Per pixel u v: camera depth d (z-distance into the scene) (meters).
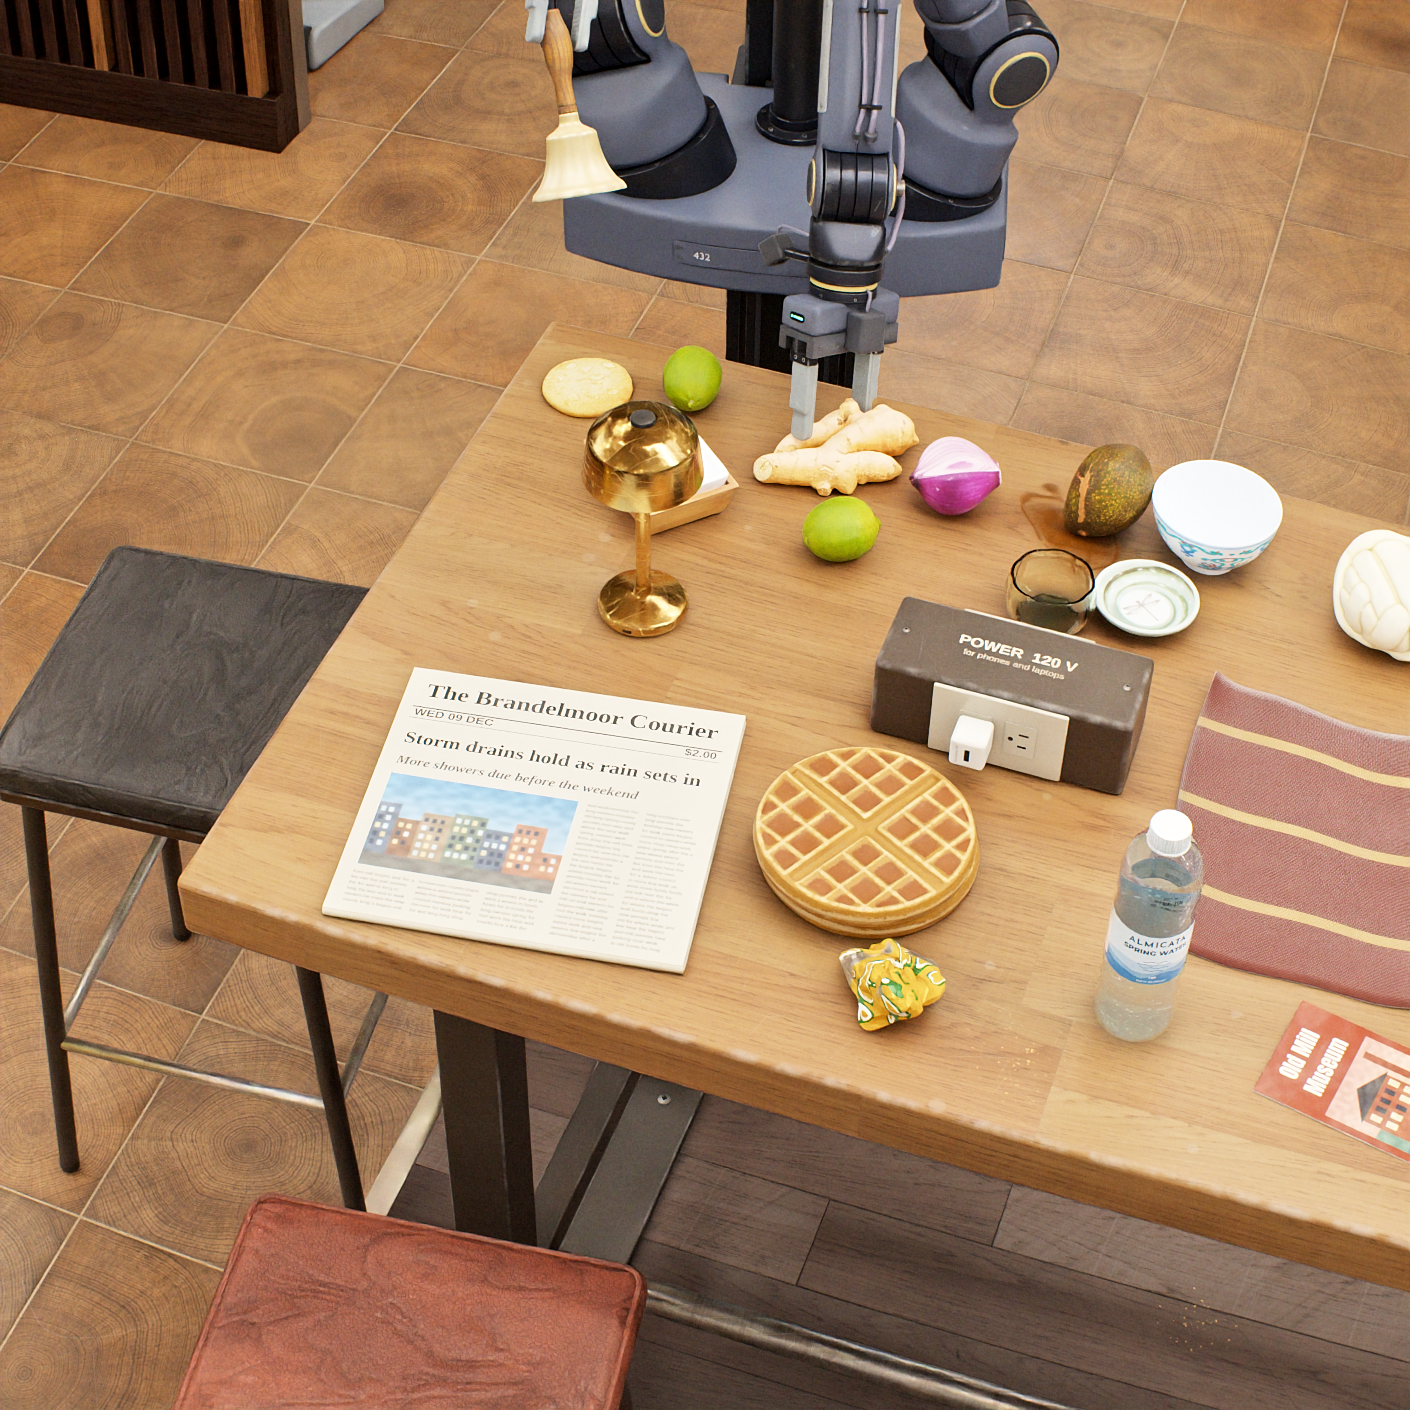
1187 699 2.144
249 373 4.007
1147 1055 1.868
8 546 3.702
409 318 4.114
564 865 1.992
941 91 2.486
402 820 2.025
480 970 1.926
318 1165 2.911
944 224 2.548
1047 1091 1.844
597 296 4.160
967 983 1.919
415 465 3.838
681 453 2.072
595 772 2.066
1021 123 4.576
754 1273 2.812
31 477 3.819
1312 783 2.070
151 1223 2.846
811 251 2.293
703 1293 2.790
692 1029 1.886
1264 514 2.262
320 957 1.980
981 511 2.321
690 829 2.021
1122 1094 1.842
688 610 2.220
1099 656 2.066
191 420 3.920
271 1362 1.965
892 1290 2.793
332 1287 2.023
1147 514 2.320
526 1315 2.007
